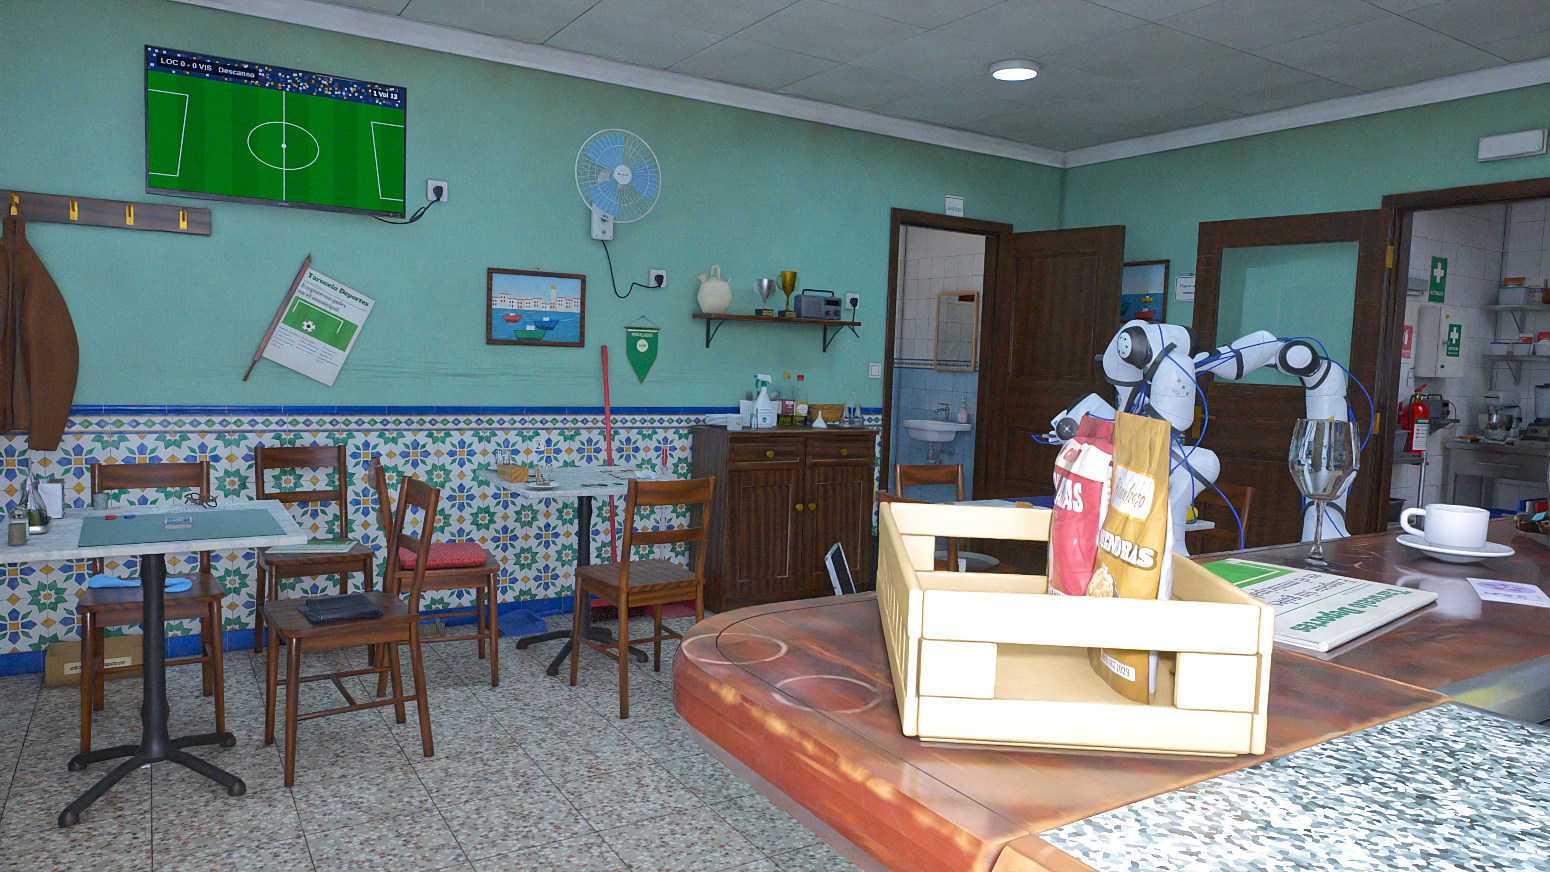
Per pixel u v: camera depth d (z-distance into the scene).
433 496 3.014
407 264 4.272
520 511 4.627
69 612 3.735
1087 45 4.158
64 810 2.575
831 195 5.404
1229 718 0.551
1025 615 0.552
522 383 4.582
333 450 4.142
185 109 3.738
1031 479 5.930
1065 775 0.531
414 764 3.012
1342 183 4.856
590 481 3.978
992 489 6.131
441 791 2.838
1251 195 5.257
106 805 2.681
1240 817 0.489
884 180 5.585
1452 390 6.814
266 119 3.882
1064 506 0.775
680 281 4.966
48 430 3.578
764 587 4.909
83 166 3.645
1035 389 5.888
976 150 5.911
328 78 3.986
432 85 4.265
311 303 4.076
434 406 4.372
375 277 4.208
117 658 3.645
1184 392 2.584
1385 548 1.269
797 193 5.288
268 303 4.002
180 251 3.827
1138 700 0.619
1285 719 0.629
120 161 3.703
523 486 3.768
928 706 0.558
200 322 3.882
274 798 2.757
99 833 2.531
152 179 3.701
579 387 4.730
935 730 0.559
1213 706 0.551
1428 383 6.631
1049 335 5.815
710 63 4.618
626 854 2.523
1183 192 5.602
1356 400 4.724
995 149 5.977
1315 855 0.453
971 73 4.624
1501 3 3.528
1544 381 6.834
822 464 5.034
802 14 3.908
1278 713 0.640
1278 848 0.458
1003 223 6.073
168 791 2.776
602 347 4.757
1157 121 5.396
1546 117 4.146
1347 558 1.190
